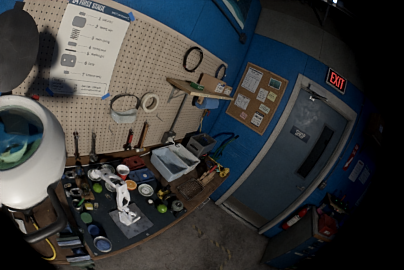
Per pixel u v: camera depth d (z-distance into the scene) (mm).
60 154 99
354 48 506
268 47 1407
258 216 1220
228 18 994
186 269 513
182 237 971
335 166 625
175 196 753
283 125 1275
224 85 1050
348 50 590
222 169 1217
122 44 556
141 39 610
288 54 1233
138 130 874
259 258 545
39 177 56
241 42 1337
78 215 335
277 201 1118
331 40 780
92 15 397
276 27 1313
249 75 1565
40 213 180
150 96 756
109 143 744
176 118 1069
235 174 1555
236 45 1327
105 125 676
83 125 575
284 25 1234
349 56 591
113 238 319
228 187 1582
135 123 835
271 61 1386
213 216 1386
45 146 83
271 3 1336
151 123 932
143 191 691
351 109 584
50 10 258
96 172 508
